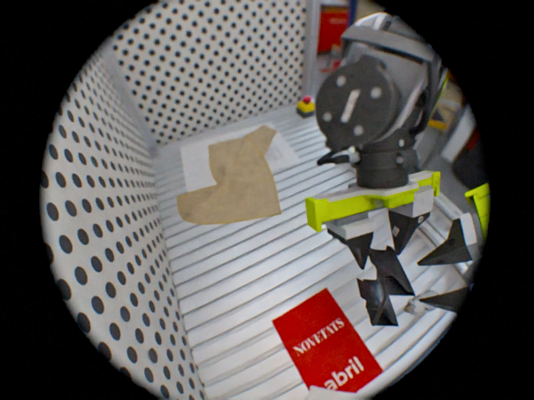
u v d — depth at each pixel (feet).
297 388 1.073
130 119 2.147
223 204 1.988
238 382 1.111
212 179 2.243
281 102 3.133
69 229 0.643
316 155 2.406
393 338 1.227
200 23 1.915
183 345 1.169
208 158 2.481
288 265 1.625
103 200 0.988
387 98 0.400
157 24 1.731
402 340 1.180
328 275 1.519
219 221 1.879
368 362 1.121
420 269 1.478
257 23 2.158
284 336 1.268
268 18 2.161
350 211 0.667
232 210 1.952
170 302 1.306
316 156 2.394
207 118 2.773
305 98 2.824
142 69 1.981
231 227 1.836
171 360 0.936
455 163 5.687
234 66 2.427
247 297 1.449
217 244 1.735
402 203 0.624
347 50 0.508
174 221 1.911
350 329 1.262
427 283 1.401
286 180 2.172
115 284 0.803
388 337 1.207
